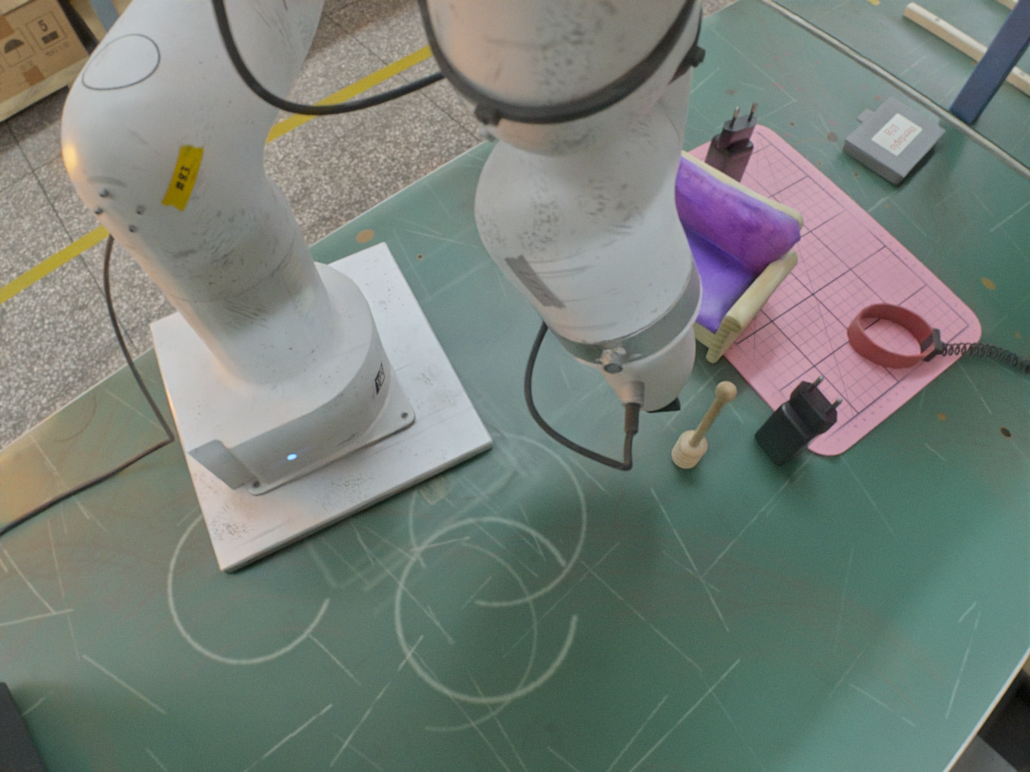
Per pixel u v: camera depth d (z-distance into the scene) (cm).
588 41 15.9
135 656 40.7
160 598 42.4
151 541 44.2
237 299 31.5
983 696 39.2
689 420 48.4
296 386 39.6
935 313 52.6
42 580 42.8
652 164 24.6
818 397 40.9
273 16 27.6
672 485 46.2
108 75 22.6
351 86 180.3
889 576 43.0
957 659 40.4
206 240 27.3
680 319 29.2
